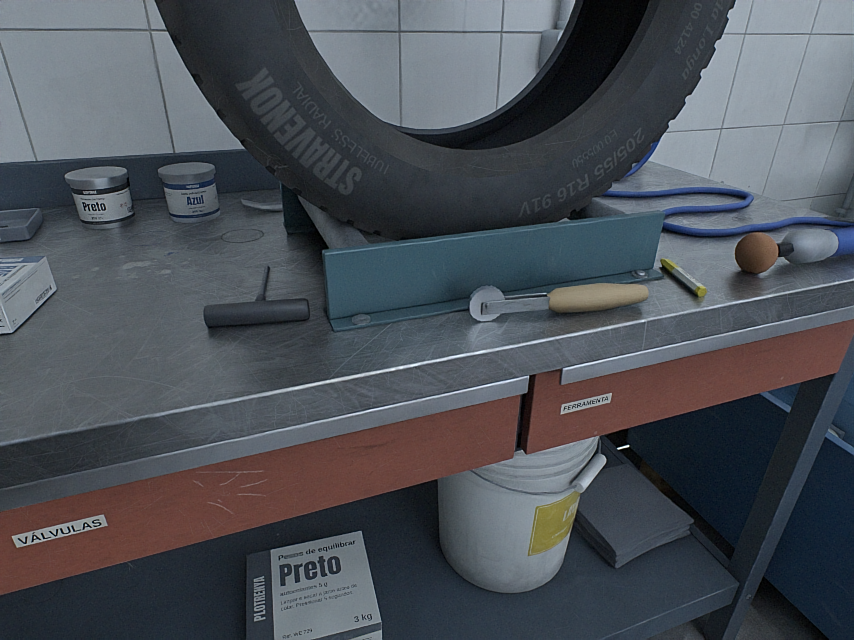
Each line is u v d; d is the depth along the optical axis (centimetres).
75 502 48.4
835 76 138.0
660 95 63.9
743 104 131.8
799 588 114.9
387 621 101.2
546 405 64.1
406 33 98.5
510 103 76.0
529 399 63.7
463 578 109.2
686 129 129.2
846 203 157.8
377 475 59.7
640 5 75.8
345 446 56.3
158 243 75.4
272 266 68.8
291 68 49.3
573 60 79.1
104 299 60.2
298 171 54.3
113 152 90.7
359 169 55.4
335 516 122.5
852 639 105.8
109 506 49.8
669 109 65.5
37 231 79.1
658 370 68.4
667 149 129.8
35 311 57.6
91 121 87.8
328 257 52.6
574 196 66.3
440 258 57.0
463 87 106.3
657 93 63.6
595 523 115.8
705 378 72.6
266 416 46.4
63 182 88.1
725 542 143.5
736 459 124.8
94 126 88.2
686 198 97.7
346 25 94.5
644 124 64.9
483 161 61.5
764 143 139.6
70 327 54.7
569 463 90.5
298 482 56.2
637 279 65.6
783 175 146.9
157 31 85.8
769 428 115.5
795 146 143.8
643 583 108.6
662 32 61.6
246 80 48.6
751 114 134.0
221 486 53.1
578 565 112.1
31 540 48.5
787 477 95.4
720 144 134.7
